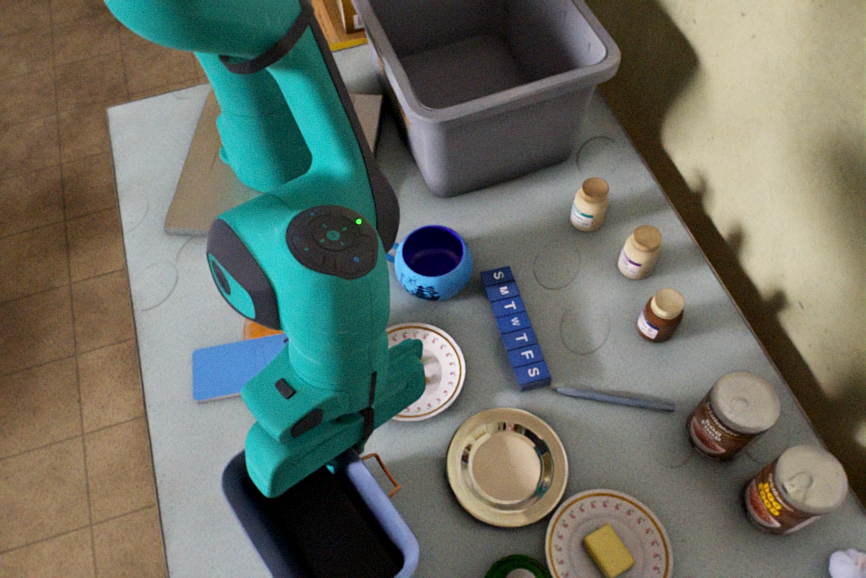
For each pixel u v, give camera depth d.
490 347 0.941
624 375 0.915
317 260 0.503
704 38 0.936
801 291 0.896
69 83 2.306
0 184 2.100
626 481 0.846
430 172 1.019
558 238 1.026
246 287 0.554
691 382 0.907
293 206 0.585
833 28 0.719
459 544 0.816
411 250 1.003
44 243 1.985
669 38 1.016
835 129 0.758
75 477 1.645
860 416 0.855
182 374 0.936
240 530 0.832
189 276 1.013
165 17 0.466
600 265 1.000
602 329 0.949
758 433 0.763
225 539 0.828
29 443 1.690
